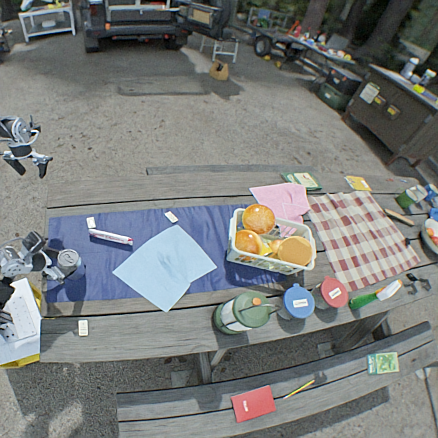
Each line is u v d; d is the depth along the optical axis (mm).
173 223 860
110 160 2137
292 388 751
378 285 634
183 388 826
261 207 682
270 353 1198
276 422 691
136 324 693
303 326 619
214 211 872
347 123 2362
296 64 3607
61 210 937
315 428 906
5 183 2111
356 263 686
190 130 2308
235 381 810
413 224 719
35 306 1026
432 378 821
